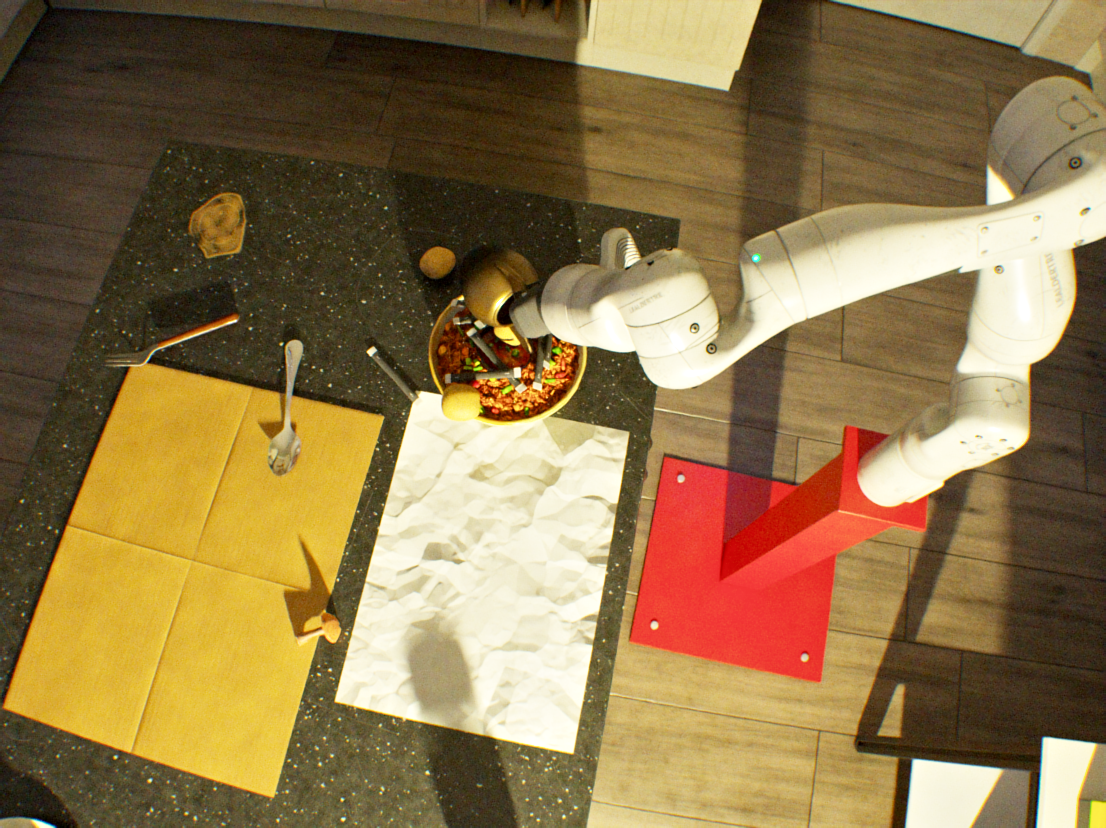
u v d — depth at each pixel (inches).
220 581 38.33
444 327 41.62
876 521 44.00
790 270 20.93
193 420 41.25
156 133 92.12
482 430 41.49
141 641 37.18
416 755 35.84
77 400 41.67
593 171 90.74
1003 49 100.63
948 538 76.25
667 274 21.44
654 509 76.75
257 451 40.73
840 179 91.31
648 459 78.66
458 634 37.84
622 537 39.66
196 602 37.93
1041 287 24.46
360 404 41.89
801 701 70.68
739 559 67.90
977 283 26.35
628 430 41.65
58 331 82.52
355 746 35.91
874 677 71.46
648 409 42.08
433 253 43.45
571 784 35.52
